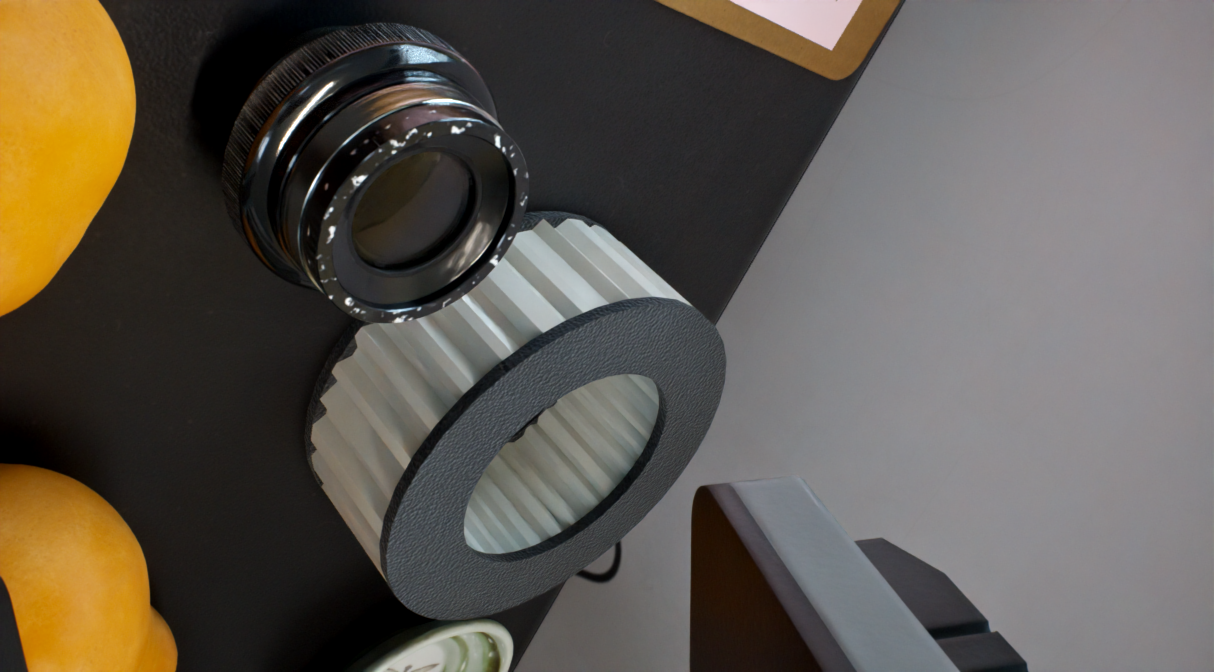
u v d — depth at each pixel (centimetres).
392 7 24.9
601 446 37.2
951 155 41.7
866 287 44.3
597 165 32.8
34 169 15.2
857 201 44.5
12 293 16.2
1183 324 36.2
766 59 34.8
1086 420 38.4
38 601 22.1
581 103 30.7
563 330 28.4
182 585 32.9
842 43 36.3
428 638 39.7
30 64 14.9
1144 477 37.2
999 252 40.5
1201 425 35.9
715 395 35.8
